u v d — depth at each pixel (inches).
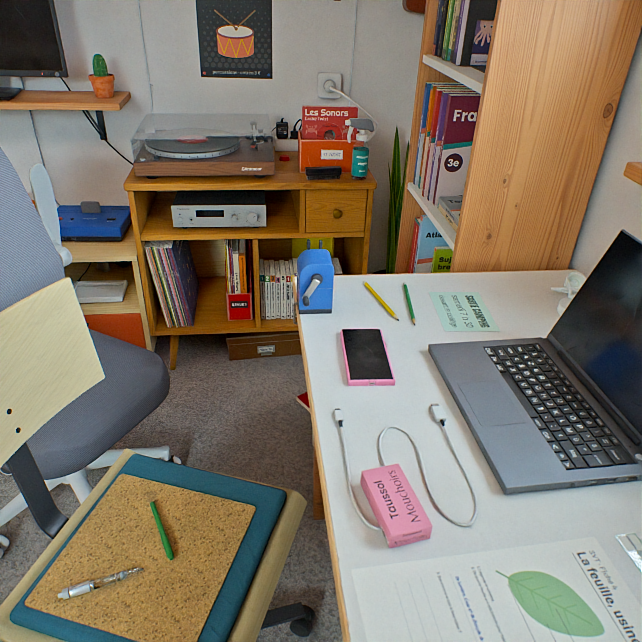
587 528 26.40
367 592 23.26
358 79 78.66
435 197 57.35
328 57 76.68
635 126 42.61
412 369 36.51
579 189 46.93
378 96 80.22
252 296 85.78
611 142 45.53
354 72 78.10
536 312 43.20
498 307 43.66
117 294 76.47
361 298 44.18
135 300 76.41
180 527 39.63
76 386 40.34
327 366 36.50
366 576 23.87
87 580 36.03
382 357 36.81
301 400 76.86
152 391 53.34
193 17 72.28
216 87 77.15
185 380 80.73
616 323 33.71
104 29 71.89
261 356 85.70
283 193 83.68
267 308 79.30
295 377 82.13
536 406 32.79
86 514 40.56
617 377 32.70
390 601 22.96
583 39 40.47
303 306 41.44
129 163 81.40
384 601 22.95
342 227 71.57
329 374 35.79
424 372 36.28
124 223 74.18
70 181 81.85
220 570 36.91
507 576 24.08
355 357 36.71
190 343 88.62
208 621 34.16
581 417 32.09
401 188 79.04
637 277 33.10
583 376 34.99
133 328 76.23
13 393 35.54
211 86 77.01
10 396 35.34
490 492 28.05
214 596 35.38
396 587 23.49
